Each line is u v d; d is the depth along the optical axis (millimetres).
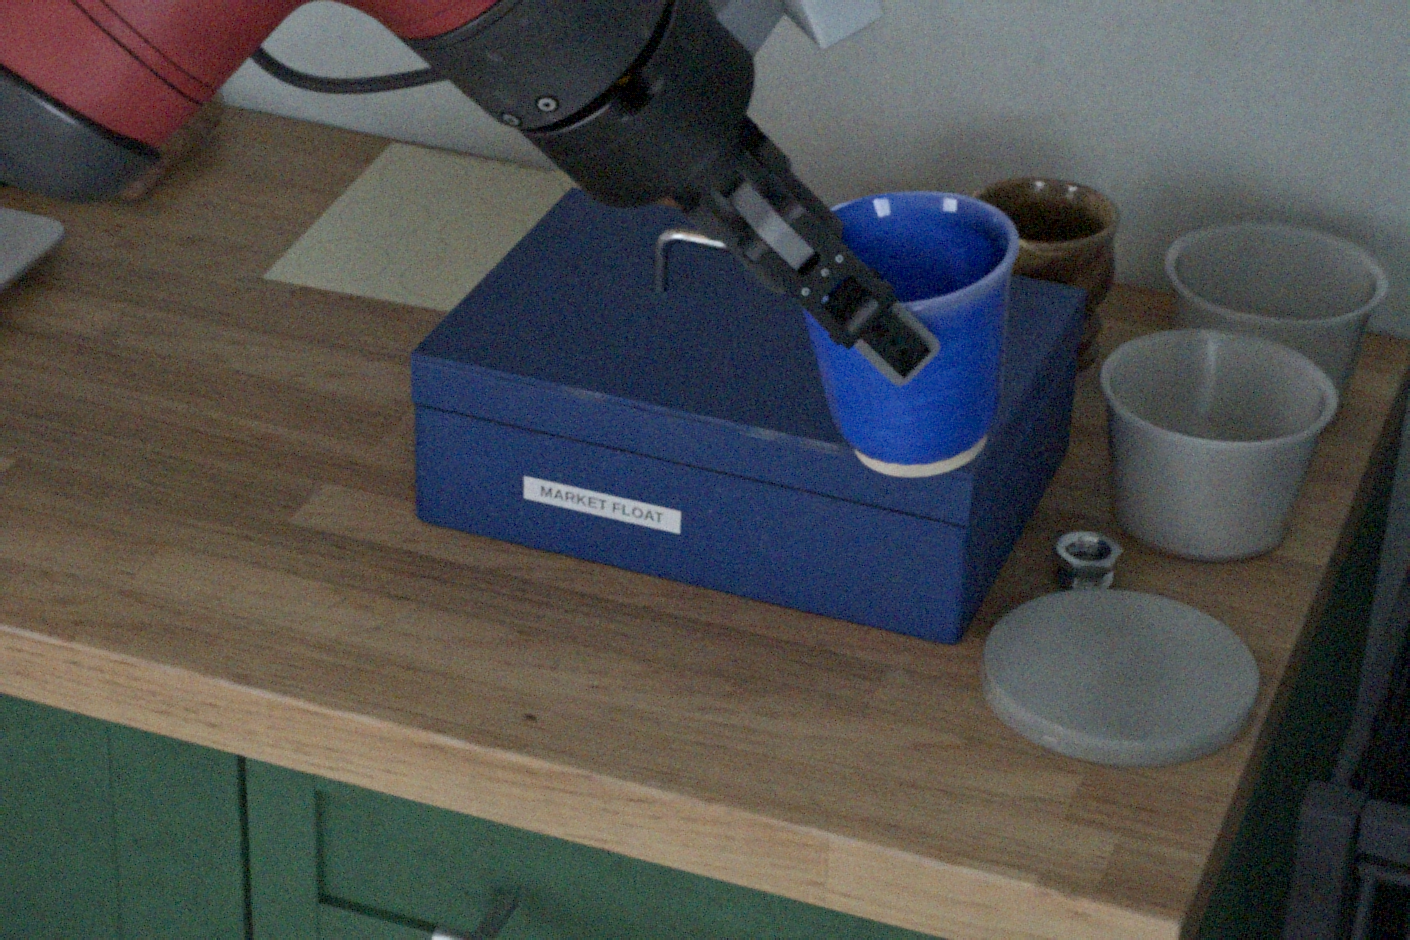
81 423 1684
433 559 1585
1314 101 1776
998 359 1193
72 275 1824
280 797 1566
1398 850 1417
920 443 1193
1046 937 1391
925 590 1525
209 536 1595
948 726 1480
